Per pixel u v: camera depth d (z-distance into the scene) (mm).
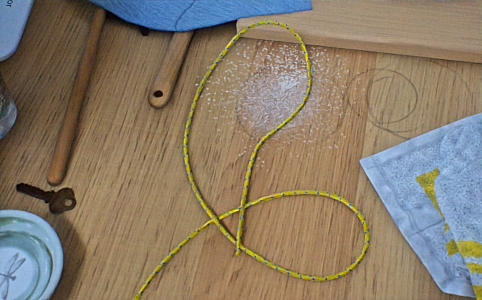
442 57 639
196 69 651
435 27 640
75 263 552
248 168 586
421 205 559
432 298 522
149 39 674
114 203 579
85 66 644
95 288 539
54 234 540
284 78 640
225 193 579
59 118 629
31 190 587
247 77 643
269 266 542
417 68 639
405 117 611
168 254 549
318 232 556
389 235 551
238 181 584
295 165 590
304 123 613
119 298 534
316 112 618
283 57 654
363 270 537
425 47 632
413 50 638
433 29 639
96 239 562
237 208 567
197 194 575
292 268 540
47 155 608
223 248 552
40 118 630
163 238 559
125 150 607
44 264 541
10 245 553
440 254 536
